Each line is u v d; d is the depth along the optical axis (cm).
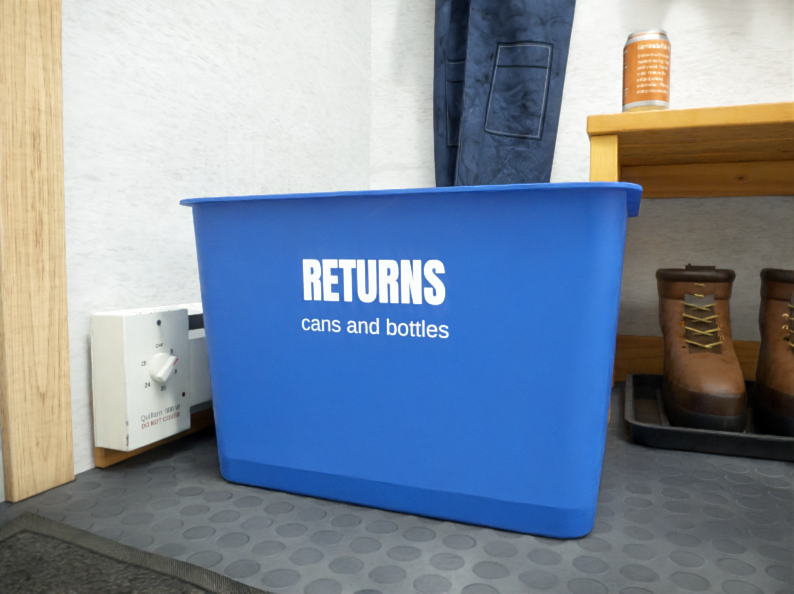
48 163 58.5
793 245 105.3
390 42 131.2
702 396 75.1
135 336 63.5
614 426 85.1
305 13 106.3
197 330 73.8
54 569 42.7
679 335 87.6
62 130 59.8
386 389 54.1
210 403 82.8
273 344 58.0
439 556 47.3
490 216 48.6
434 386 52.3
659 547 48.7
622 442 77.5
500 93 118.2
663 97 82.7
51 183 58.9
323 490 58.0
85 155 64.3
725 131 80.6
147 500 57.7
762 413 78.1
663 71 82.4
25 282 56.6
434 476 53.4
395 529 52.1
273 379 58.5
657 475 65.4
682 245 112.1
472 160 115.3
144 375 64.9
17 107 55.1
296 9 103.5
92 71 64.7
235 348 59.8
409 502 54.6
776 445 69.2
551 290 47.5
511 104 116.8
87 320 65.3
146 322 65.0
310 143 109.7
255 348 58.9
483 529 52.2
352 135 125.9
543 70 112.2
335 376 55.9
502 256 48.6
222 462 62.6
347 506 57.0
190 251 80.6
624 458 71.2
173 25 76.0
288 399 58.2
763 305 90.2
